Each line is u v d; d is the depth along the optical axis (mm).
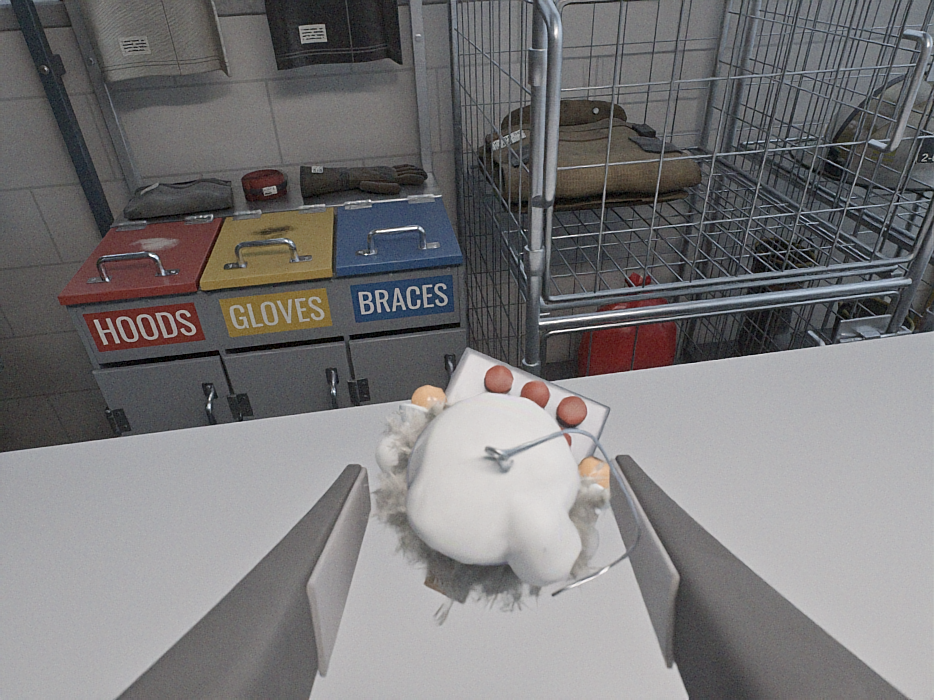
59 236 1588
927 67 1699
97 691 514
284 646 83
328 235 1277
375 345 1262
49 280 1648
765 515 639
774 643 74
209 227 1337
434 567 122
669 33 1546
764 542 611
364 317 1244
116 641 550
